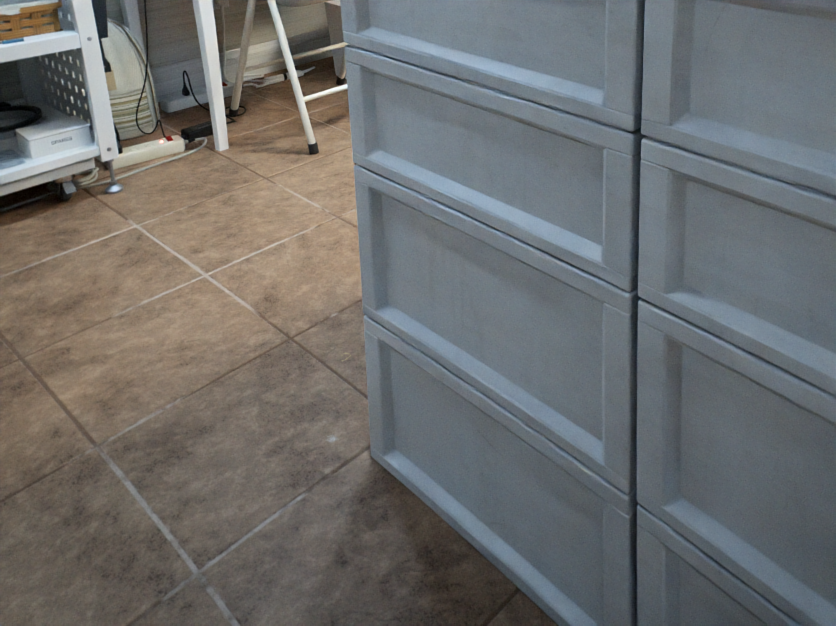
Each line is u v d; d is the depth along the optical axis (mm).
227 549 1236
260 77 3138
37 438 1459
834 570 820
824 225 723
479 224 1049
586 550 1067
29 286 1881
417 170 1132
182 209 2179
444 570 1186
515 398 1082
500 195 1030
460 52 1019
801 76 719
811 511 821
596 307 957
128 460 1397
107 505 1321
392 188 1165
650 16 794
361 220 1240
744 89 759
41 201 2255
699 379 877
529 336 1052
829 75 702
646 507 954
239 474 1353
